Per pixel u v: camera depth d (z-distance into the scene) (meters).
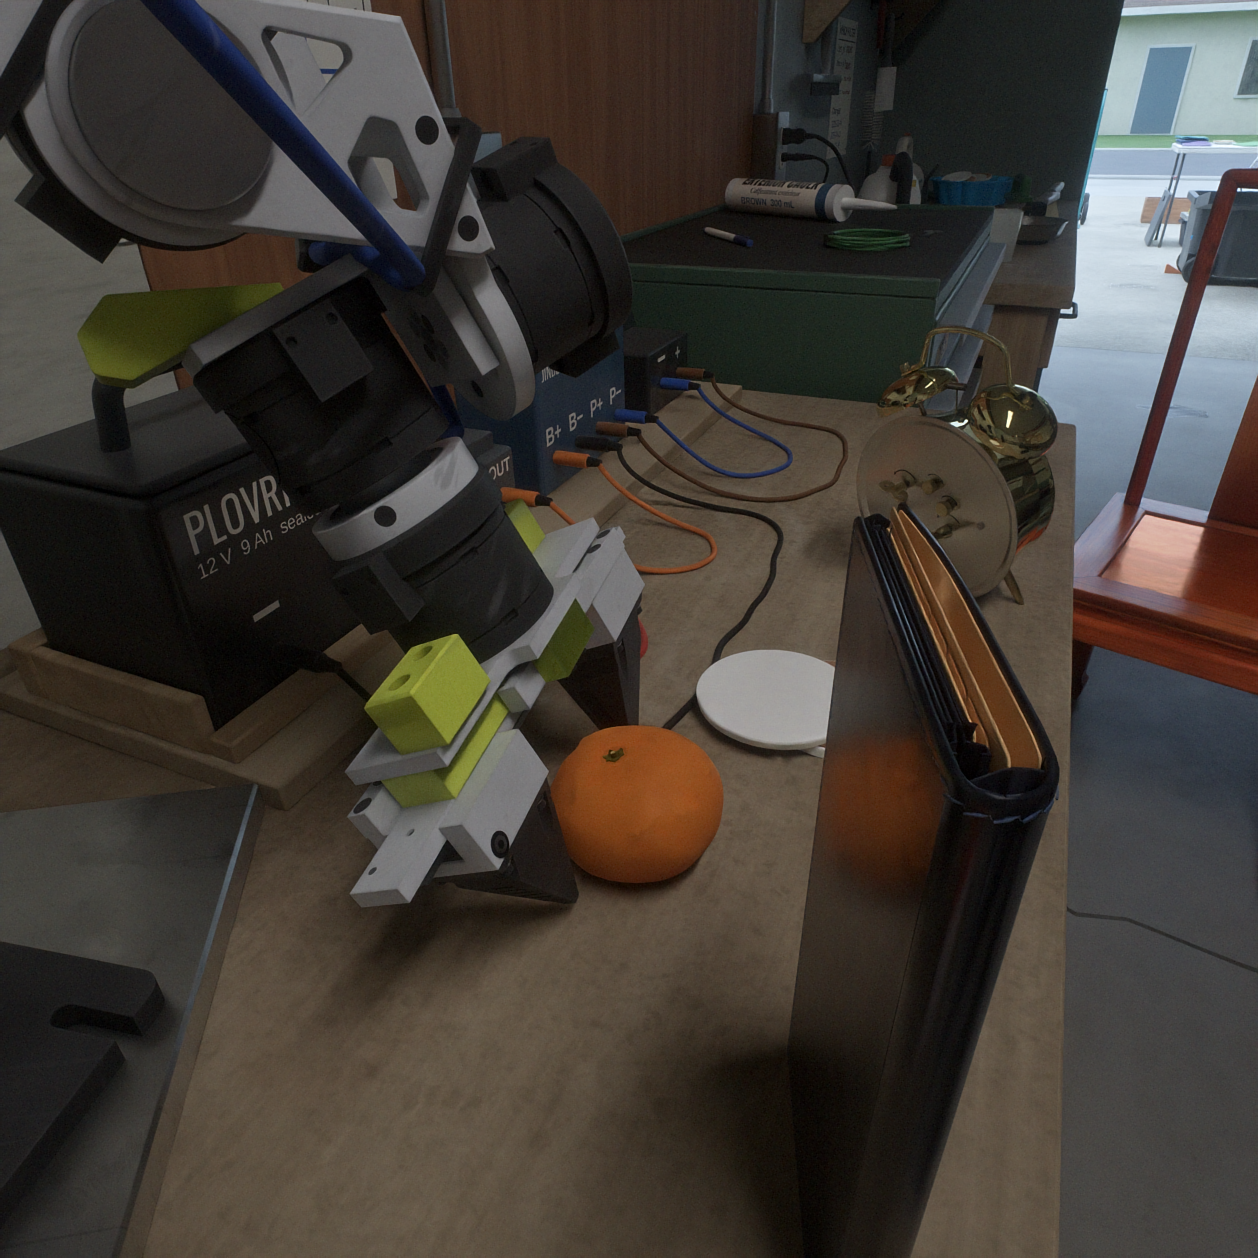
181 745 0.404
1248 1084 1.140
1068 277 1.448
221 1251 0.237
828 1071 0.202
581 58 0.981
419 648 0.271
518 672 0.296
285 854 0.364
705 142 1.362
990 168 2.522
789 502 0.668
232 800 0.369
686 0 1.200
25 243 0.486
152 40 0.183
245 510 0.387
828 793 0.211
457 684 0.261
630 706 0.377
